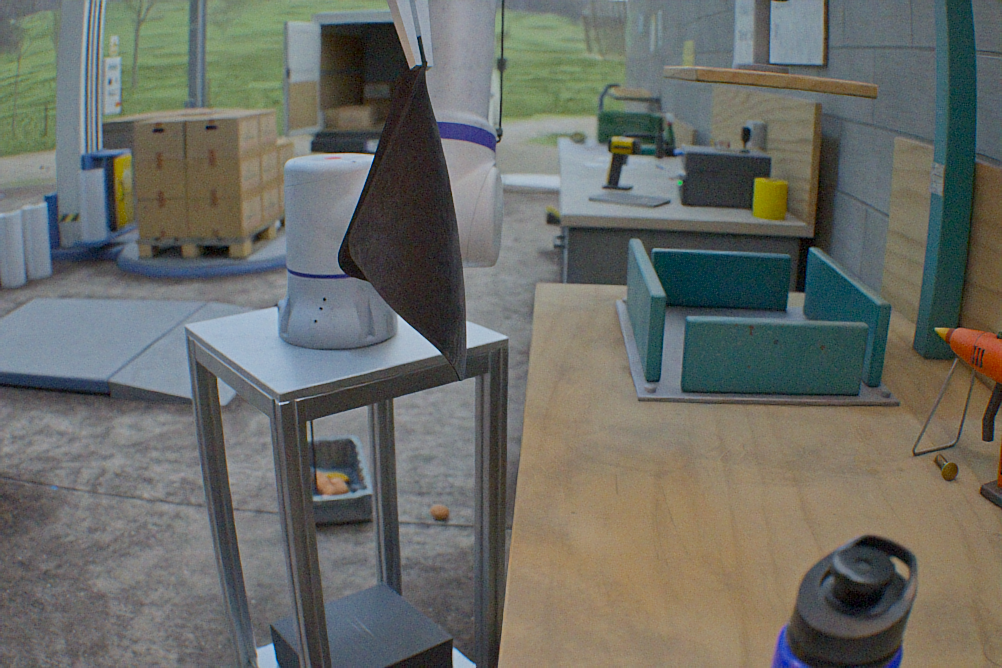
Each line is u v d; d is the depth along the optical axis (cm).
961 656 59.1
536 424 107.2
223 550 153.9
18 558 210.4
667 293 155.6
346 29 1065.2
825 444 101.4
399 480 275.6
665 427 106.6
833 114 224.5
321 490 259.8
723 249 232.4
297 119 890.0
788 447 100.8
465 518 253.3
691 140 431.1
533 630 67.2
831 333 111.8
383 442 172.9
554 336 141.1
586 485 91.8
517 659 63.6
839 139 220.1
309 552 124.1
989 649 58.9
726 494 89.6
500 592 153.8
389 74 1180.6
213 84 3536.7
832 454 98.7
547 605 70.7
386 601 170.3
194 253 541.5
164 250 565.6
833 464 96.1
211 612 200.9
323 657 130.5
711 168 243.9
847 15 205.7
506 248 614.4
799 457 98.1
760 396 114.6
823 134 234.7
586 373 124.8
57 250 581.5
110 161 577.9
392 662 151.3
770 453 99.3
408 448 298.8
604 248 234.4
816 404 113.5
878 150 190.3
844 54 211.4
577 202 248.7
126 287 503.5
